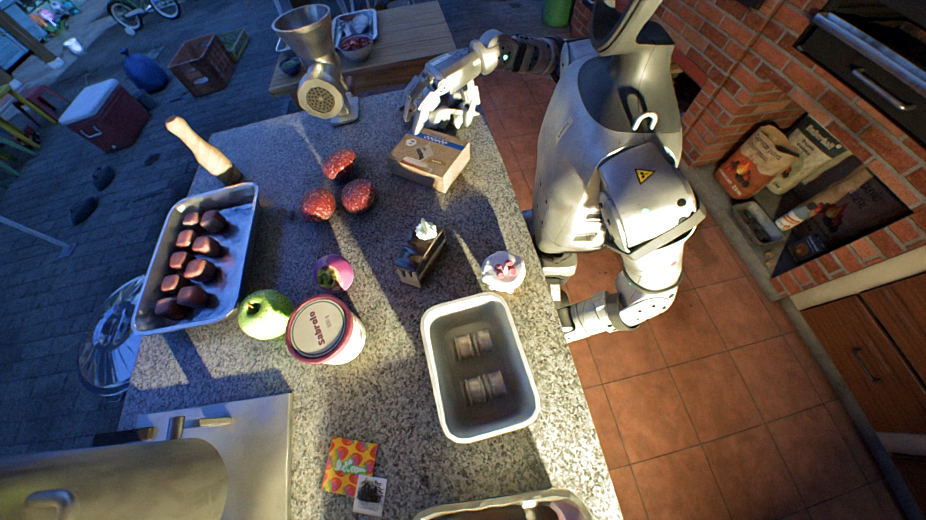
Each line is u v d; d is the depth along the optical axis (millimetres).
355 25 1170
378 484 340
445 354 408
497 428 307
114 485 202
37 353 1421
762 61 1055
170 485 241
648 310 379
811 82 912
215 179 623
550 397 374
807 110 946
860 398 923
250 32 3115
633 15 203
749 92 1139
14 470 159
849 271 915
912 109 677
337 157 558
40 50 3231
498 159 575
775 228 1296
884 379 847
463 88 494
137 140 2302
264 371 416
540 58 482
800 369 1110
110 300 948
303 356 347
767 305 1249
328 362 369
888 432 845
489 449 352
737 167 1373
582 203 341
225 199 553
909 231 740
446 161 520
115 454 224
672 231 256
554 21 2520
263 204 572
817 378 1086
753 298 1271
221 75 2564
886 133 749
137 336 854
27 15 3910
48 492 150
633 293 387
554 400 372
